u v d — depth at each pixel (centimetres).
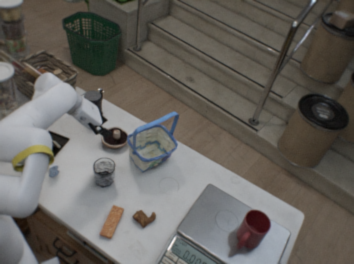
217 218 109.2
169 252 103.6
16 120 77.0
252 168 255.9
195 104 288.6
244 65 290.1
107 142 139.1
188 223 106.3
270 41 289.7
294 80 281.8
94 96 141.7
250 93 281.3
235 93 290.0
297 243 216.6
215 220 108.6
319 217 233.5
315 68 251.2
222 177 138.7
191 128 276.8
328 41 235.6
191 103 291.2
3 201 66.5
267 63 290.3
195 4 318.8
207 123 284.1
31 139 71.3
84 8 391.0
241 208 113.4
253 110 277.2
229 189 134.9
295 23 206.0
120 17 297.1
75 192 123.3
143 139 138.3
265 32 300.1
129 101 288.7
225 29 298.4
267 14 299.2
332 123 214.7
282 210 131.8
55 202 119.3
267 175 253.3
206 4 322.5
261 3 298.9
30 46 322.7
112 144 138.9
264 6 295.5
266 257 102.3
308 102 226.8
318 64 248.1
